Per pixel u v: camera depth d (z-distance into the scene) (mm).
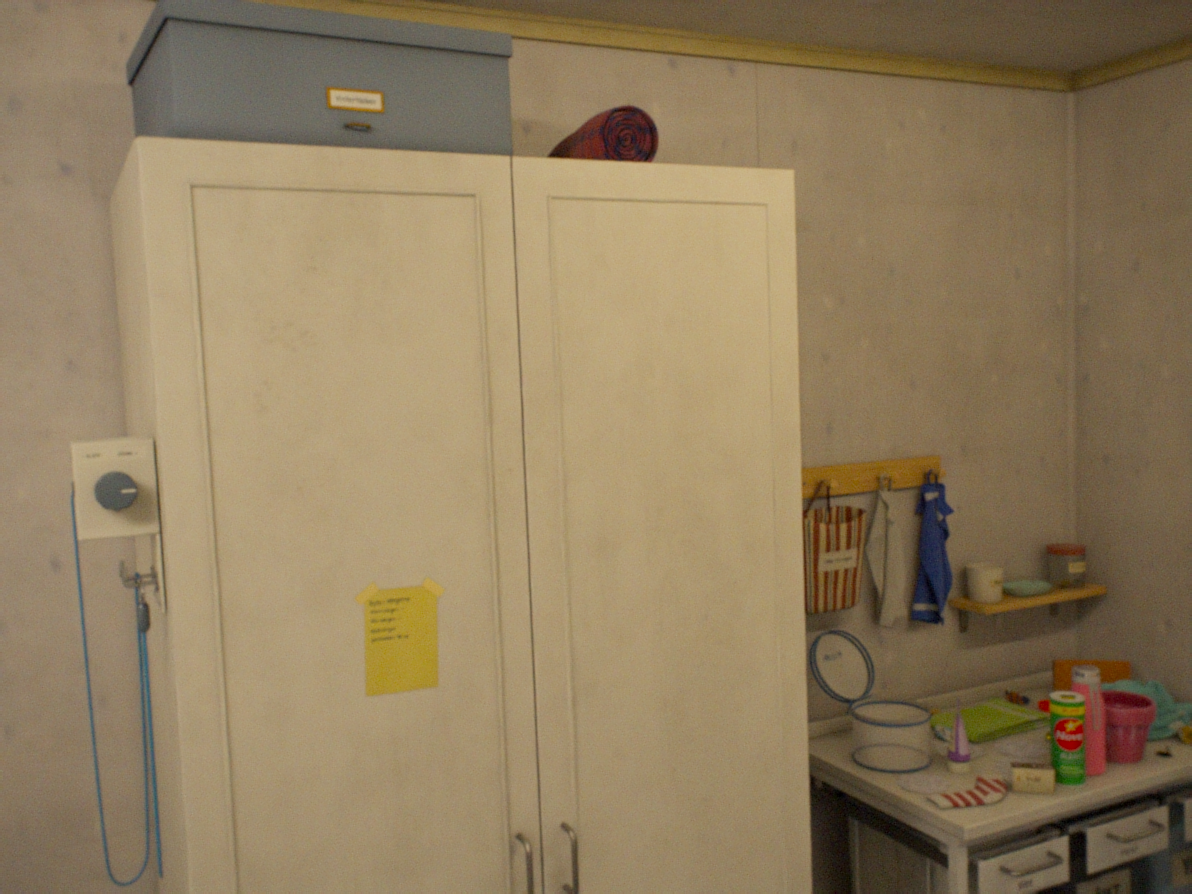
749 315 1798
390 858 1579
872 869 2447
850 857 2517
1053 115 2878
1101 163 2833
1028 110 2838
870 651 2708
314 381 1495
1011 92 2809
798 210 2542
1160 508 2752
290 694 1504
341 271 1503
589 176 1658
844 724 2653
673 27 2338
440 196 1558
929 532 2690
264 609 1482
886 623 2657
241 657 1472
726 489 1797
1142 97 2718
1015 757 2447
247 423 1459
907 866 2344
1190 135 2615
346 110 1612
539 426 1644
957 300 2769
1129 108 2752
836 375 2616
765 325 1813
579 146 1852
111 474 1398
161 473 1421
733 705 1826
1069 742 2266
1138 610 2828
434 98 1677
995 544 2872
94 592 1931
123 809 1972
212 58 1519
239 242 1442
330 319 1500
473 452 1601
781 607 1858
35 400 1874
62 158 1873
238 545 1463
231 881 1482
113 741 1958
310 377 1492
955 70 2708
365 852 1562
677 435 1750
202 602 1447
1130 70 2728
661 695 1763
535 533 1651
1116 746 2380
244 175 1441
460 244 1575
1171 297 2685
